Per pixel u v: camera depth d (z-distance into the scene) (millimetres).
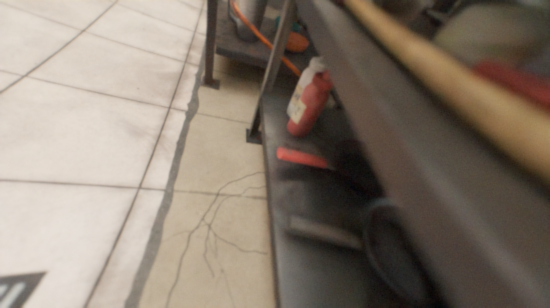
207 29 725
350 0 335
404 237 437
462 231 109
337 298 328
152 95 740
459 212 111
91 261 411
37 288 378
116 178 520
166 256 444
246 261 481
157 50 924
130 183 521
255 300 440
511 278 95
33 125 552
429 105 192
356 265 371
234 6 666
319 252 366
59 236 424
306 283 327
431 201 123
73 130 571
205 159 630
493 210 117
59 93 634
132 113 663
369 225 427
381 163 158
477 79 182
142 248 442
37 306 366
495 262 99
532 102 184
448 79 191
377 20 278
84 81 689
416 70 218
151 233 463
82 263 407
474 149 158
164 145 620
